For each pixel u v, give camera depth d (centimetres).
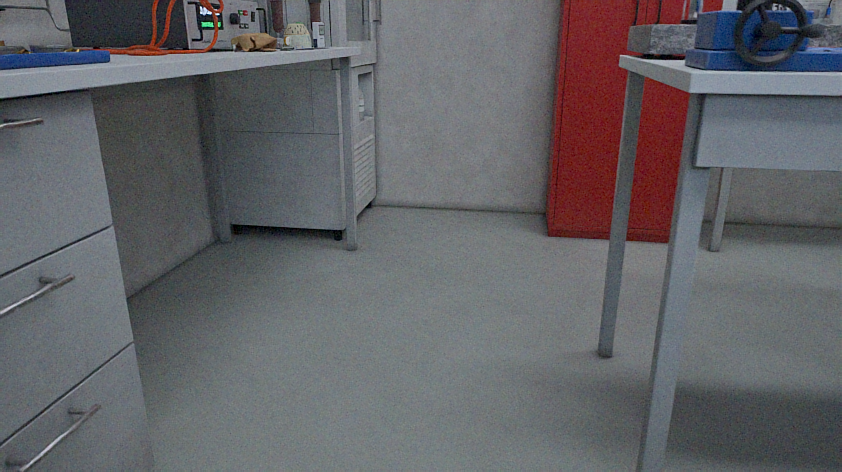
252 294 230.6
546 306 221.4
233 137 280.3
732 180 314.8
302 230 305.6
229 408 160.6
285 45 204.5
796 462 141.1
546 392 168.3
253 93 271.9
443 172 339.0
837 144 93.0
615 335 200.3
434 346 192.8
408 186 345.0
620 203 171.0
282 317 212.1
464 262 263.7
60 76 91.2
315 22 233.4
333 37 258.0
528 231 305.4
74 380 101.9
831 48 110.7
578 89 272.7
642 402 163.9
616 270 177.5
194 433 150.5
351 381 173.2
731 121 94.5
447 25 313.5
